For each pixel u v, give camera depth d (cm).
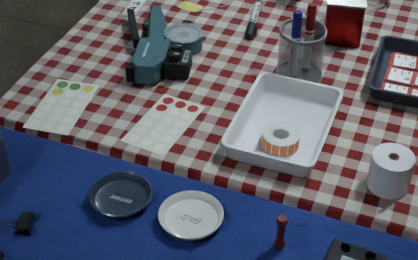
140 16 142.4
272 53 132.4
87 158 109.6
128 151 110.9
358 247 94.1
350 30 131.5
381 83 124.9
